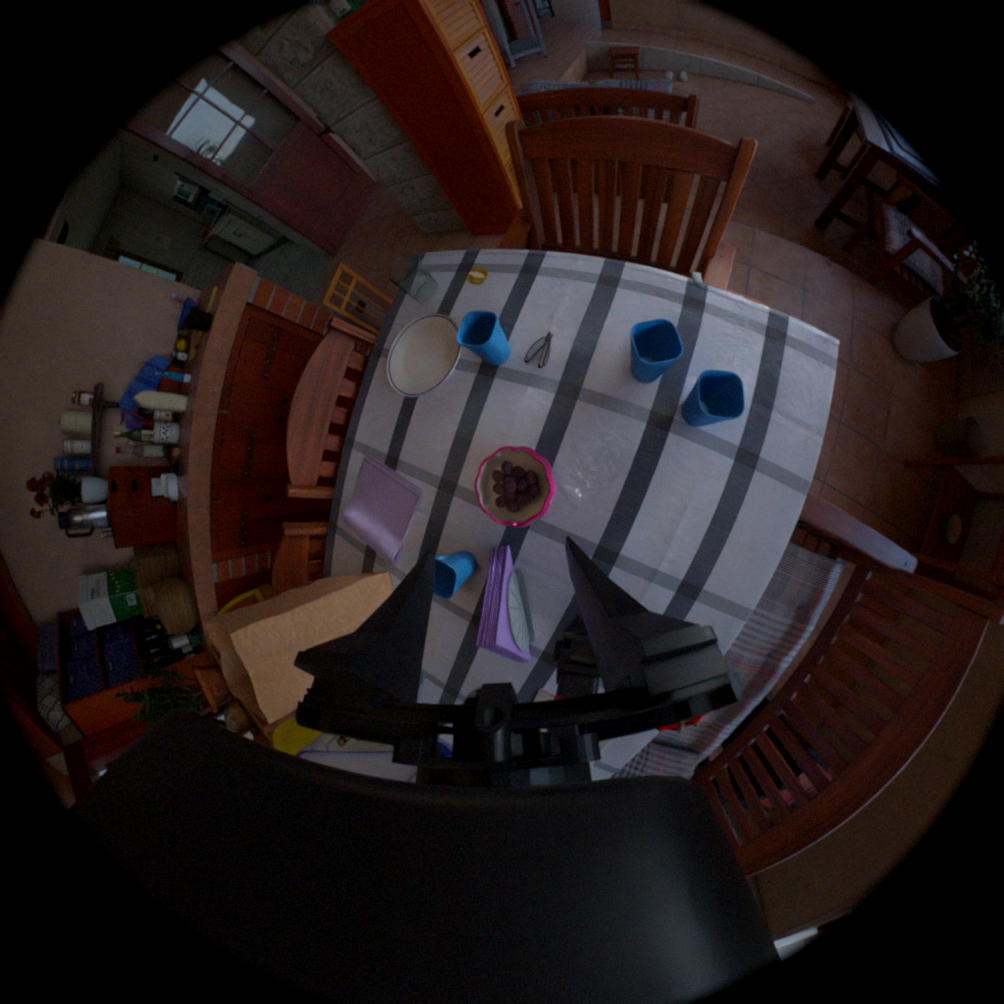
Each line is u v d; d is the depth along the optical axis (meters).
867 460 0.656
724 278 0.398
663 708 0.070
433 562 0.144
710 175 0.238
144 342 0.607
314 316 0.907
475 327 0.393
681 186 0.292
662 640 0.066
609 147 0.275
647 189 0.334
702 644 0.064
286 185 0.987
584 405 0.409
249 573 1.050
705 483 0.352
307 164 0.980
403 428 0.534
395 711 0.077
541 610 0.458
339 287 1.680
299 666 0.070
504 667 0.493
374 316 1.183
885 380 0.561
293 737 0.733
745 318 0.298
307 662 0.068
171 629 0.685
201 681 0.651
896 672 0.205
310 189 1.149
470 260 0.456
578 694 0.266
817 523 0.376
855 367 0.631
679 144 0.212
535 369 0.431
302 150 0.868
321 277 1.782
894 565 0.284
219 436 0.761
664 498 0.377
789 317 0.266
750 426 0.318
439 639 0.543
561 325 0.409
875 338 0.549
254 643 0.272
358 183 1.405
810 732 0.333
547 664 0.461
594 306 0.386
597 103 0.466
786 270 0.695
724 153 0.185
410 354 0.511
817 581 0.484
